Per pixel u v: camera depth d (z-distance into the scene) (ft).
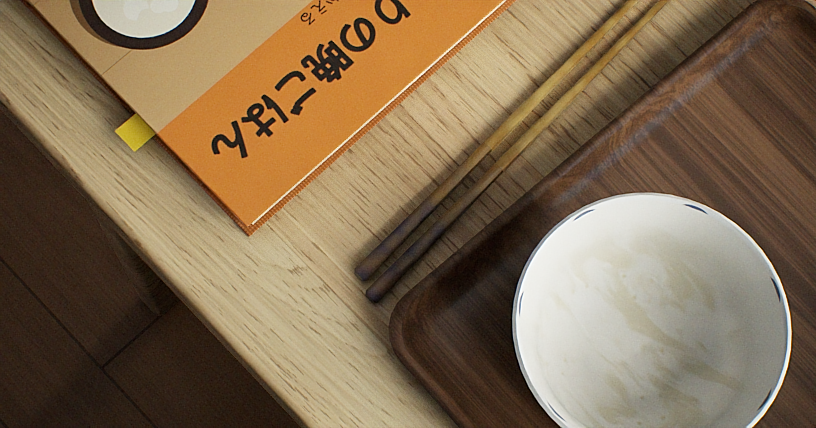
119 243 4.321
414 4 2.730
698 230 2.489
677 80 2.693
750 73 2.739
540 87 2.729
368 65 2.698
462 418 2.522
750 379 2.451
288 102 2.677
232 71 2.692
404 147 2.713
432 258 2.658
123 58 2.697
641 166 2.690
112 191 2.686
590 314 2.563
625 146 2.691
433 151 2.712
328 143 2.657
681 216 2.481
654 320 2.569
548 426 2.563
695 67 2.703
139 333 4.980
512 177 2.700
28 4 2.775
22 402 4.915
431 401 2.589
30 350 4.962
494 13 2.778
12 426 4.894
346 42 2.709
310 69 2.695
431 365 2.578
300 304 2.634
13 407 4.910
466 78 2.750
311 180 2.689
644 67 2.759
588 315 2.561
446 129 2.723
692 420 2.485
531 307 2.459
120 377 4.940
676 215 2.482
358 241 2.665
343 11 2.725
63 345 4.967
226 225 2.671
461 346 2.599
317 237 2.667
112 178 2.693
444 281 2.599
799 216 2.667
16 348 4.963
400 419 2.581
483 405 2.572
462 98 2.739
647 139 2.702
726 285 2.516
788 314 2.413
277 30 2.714
